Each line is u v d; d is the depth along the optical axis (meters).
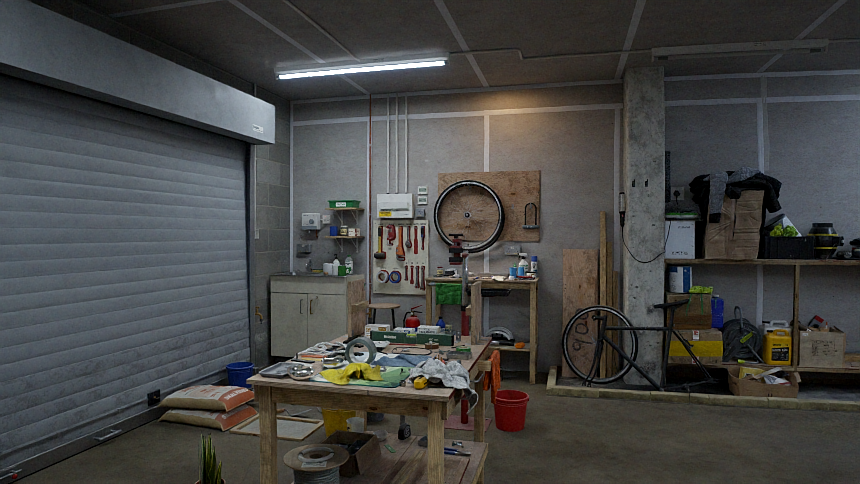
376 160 5.463
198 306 4.185
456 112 5.246
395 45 4.021
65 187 3.057
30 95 2.849
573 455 3.132
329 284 5.084
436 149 5.302
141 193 3.638
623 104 4.800
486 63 4.447
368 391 1.741
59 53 2.719
